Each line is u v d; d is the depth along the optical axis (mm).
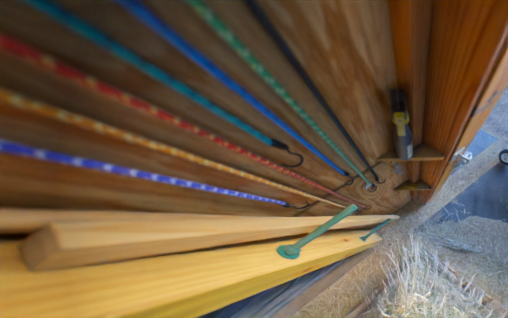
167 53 122
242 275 234
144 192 179
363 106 277
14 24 87
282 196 327
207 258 222
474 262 1211
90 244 133
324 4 153
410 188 789
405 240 1266
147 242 160
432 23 202
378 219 818
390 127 375
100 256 143
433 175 644
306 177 328
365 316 870
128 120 135
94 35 96
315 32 165
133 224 163
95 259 143
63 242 125
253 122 193
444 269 1037
